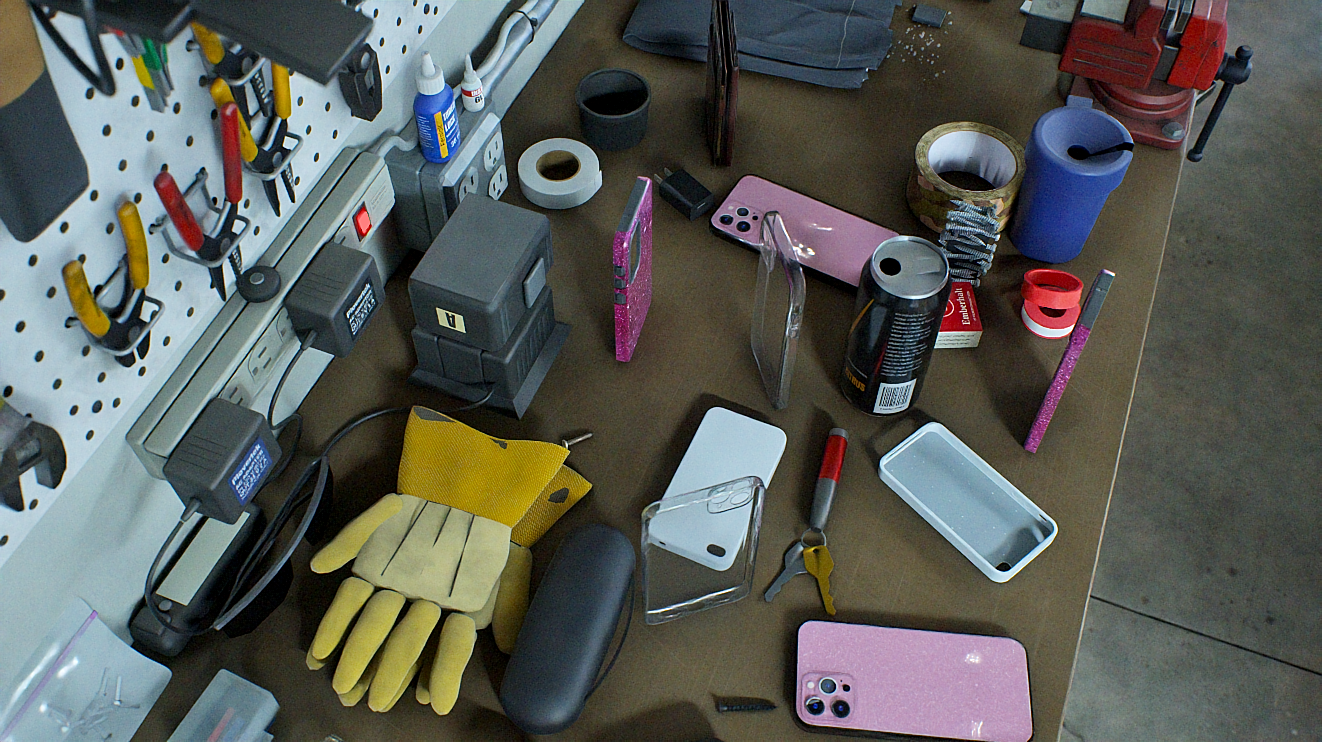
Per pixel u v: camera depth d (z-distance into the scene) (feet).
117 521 2.721
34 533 2.472
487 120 3.454
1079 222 3.497
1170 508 6.774
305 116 2.781
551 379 3.381
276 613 2.962
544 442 3.135
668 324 3.500
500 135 3.507
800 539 3.096
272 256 2.926
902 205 3.786
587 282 3.589
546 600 2.859
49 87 1.922
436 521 3.000
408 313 3.513
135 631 2.847
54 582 2.580
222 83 2.371
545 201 3.741
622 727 2.804
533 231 3.146
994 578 3.019
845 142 3.949
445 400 3.336
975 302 3.466
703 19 4.247
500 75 3.623
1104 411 3.338
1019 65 4.180
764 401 3.345
